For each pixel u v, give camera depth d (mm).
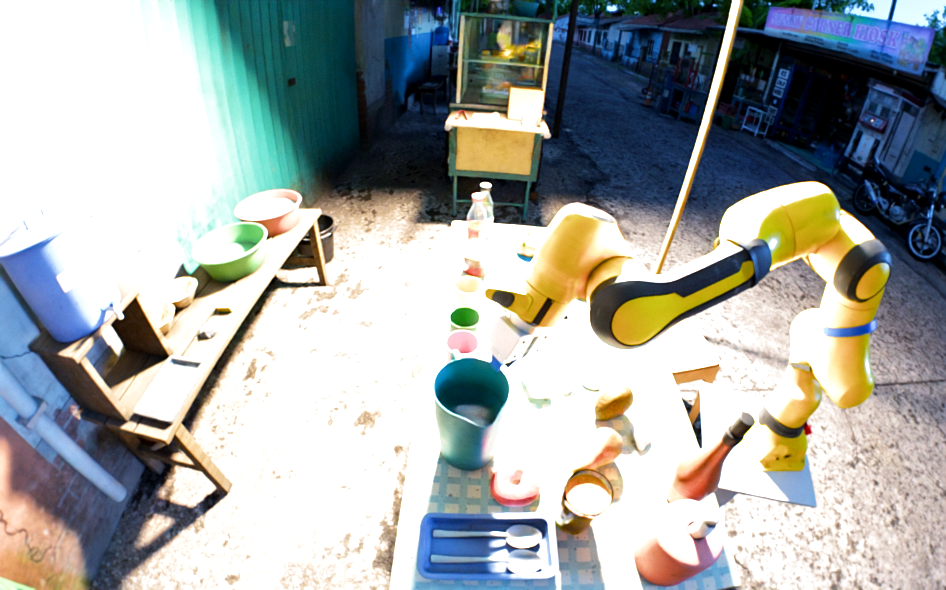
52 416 769
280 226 1720
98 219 954
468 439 596
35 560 583
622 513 638
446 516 594
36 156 658
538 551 577
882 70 4770
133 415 905
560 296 540
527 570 545
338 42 2917
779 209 454
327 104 2976
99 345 995
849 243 451
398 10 4328
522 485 652
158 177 1305
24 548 557
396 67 4735
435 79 6014
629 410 824
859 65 5297
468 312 913
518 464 686
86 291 717
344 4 2854
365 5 3181
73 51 681
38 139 651
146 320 989
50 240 587
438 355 907
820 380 670
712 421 952
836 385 621
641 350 975
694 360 1368
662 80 9384
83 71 746
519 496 630
